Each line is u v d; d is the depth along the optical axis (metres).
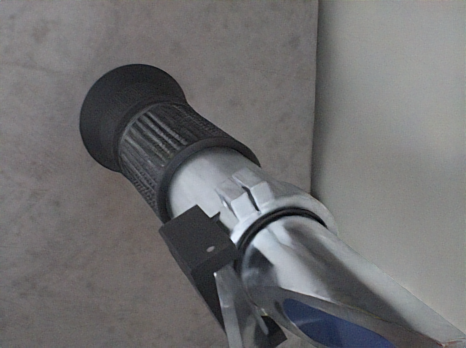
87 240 0.228
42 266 0.224
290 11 0.232
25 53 0.196
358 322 0.093
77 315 0.237
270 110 0.243
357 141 0.249
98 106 0.205
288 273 0.105
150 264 0.243
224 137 0.153
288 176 0.257
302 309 0.105
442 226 0.207
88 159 0.218
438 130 0.203
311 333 0.109
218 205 0.128
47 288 0.228
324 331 0.105
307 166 0.260
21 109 0.202
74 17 0.199
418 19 0.202
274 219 0.119
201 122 0.166
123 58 0.211
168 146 0.155
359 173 0.251
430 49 0.200
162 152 0.155
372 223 0.247
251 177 0.120
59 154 0.213
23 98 0.201
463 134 0.191
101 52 0.207
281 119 0.247
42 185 0.214
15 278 0.221
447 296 0.208
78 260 0.229
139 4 0.207
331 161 0.270
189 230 0.120
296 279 0.103
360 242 0.257
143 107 0.186
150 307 0.250
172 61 0.220
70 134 0.212
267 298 0.113
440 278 0.211
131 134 0.177
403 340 0.087
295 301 0.105
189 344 0.265
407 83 0.214
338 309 0.095
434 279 0.214
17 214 0.213
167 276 0.249
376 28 0.225
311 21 0.238
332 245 0.108
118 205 0.229
